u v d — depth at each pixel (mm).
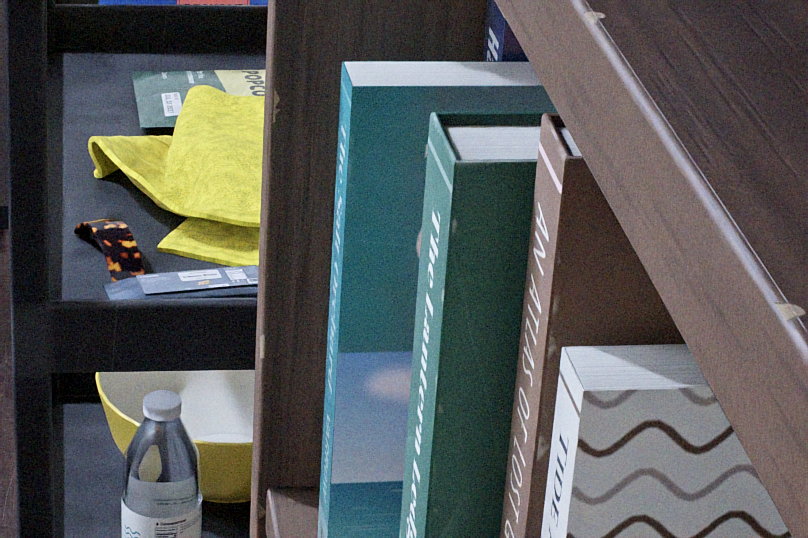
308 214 738
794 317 212
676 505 489
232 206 1484
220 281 1412
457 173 510
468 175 510
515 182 513
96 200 1552
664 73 273
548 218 493
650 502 488
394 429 704
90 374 1990
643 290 495
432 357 540
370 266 675
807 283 219
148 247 1486
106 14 1830
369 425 702
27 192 1277
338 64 714
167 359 1345
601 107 284
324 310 757
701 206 239
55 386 1976
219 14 1846
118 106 1721
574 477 481
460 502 554
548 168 493
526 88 656
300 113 720
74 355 1333
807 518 204
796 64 280
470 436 545
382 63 665
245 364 1355
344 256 671
